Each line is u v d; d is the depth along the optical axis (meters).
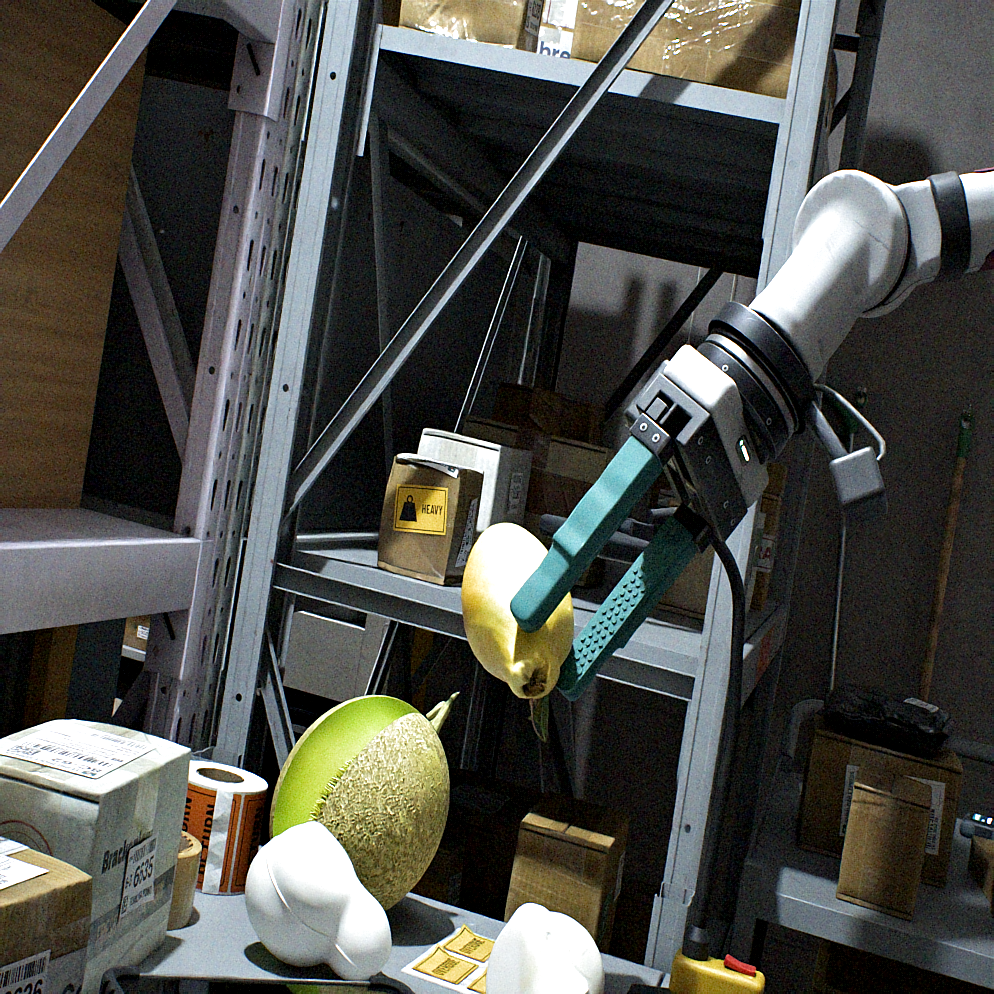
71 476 1.549
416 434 2.348
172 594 1.515
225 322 1.562
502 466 1.847
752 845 1.960
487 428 2.075
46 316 1.456
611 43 1.636
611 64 1.575
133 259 1.614
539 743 2.915
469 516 1.730
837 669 4.029
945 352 3.980
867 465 0.814
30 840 1.047
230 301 1.560
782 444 0.853
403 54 1.775
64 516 1.483
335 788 1.327
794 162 1.559
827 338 0.859
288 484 1.646
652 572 0.873
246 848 1.381
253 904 1.223
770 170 1.923
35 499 1.488
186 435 1.598
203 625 1.601
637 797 4.140
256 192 1.561
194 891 1.284
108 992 1.003
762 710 2.736
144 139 1.735
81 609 1.340
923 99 4.000
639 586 0.872
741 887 1.855
